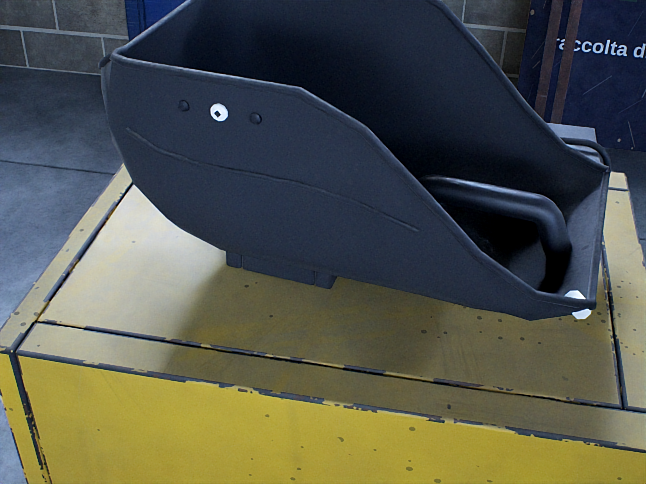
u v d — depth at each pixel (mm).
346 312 634
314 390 567
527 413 554
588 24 3199
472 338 613
